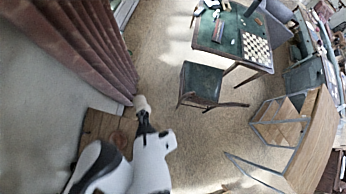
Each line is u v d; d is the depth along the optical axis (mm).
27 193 259
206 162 1500
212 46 1026
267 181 1522
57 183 466
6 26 164
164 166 274
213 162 1510
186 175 1436
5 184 175
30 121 325
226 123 1642
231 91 1751
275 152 1638
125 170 244
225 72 1363
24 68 272
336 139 1920
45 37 250
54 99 457
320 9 1818
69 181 171
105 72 712
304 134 723
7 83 213
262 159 1591
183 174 1435
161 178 237
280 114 1256
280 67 2005
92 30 467
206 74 1245
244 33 1104
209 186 1432
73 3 309
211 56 1832
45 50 307
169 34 1828
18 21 159
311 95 919
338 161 1168
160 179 234
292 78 1712
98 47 542
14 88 242
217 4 1110
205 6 1134
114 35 662
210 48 1019
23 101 287
